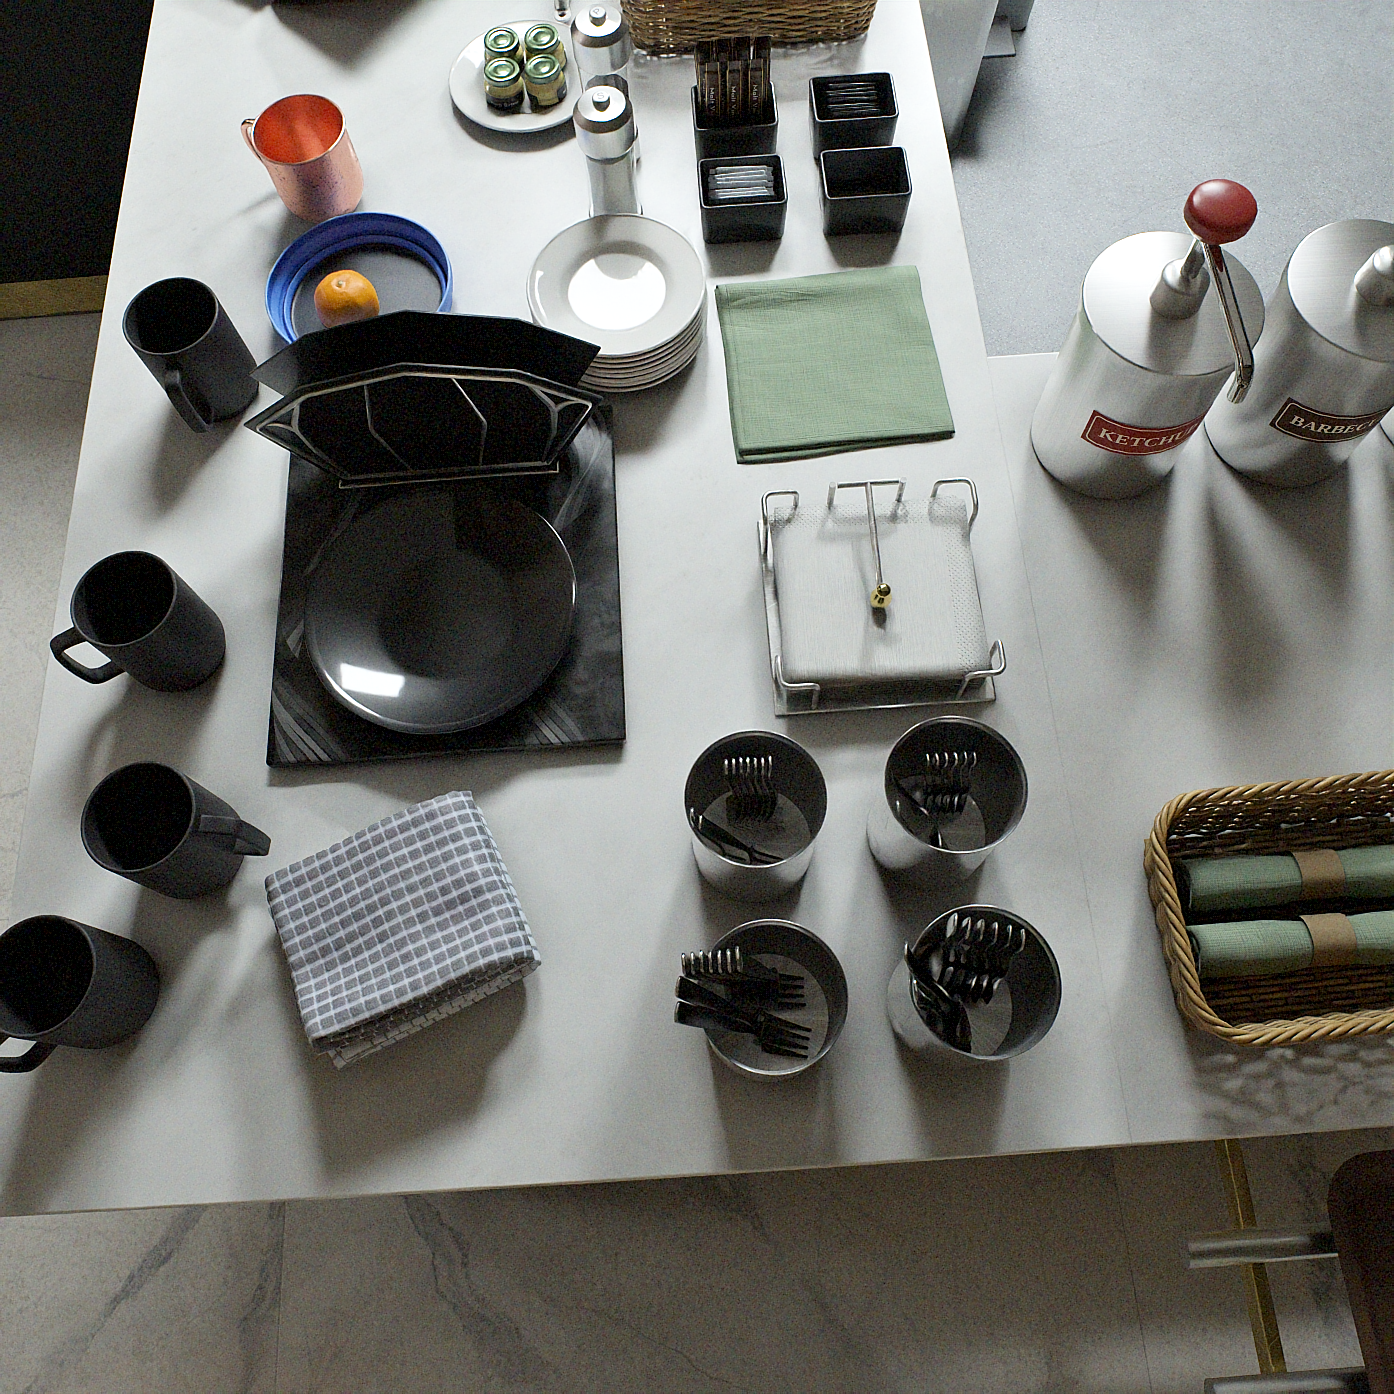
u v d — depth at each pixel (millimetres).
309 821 954
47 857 950
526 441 1008
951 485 1050
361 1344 1610
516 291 1145
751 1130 857
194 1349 1614
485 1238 1655
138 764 863
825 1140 853
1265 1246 879
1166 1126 848
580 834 943
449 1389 1587
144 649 911
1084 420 959
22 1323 1632
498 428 987
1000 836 850
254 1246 1661
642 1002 893
